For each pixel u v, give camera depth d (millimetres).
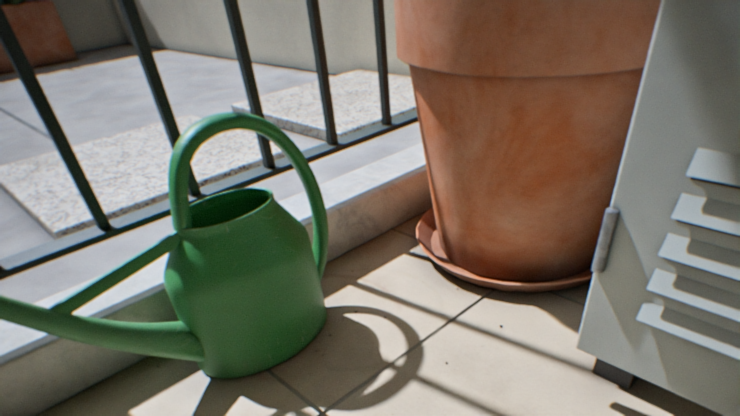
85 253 776
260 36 1870
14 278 729
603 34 392
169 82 1805
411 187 751
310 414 474
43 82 1991
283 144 474
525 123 461
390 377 506
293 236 490
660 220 327
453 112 492
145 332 445
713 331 339
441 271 658
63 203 867
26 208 883
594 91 433
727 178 283
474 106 471
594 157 485
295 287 503
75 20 2536
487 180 521
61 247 478
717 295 324
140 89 1744
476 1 401
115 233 505
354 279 658
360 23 1494
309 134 1162
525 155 485
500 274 612
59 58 2343
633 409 451
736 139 275
